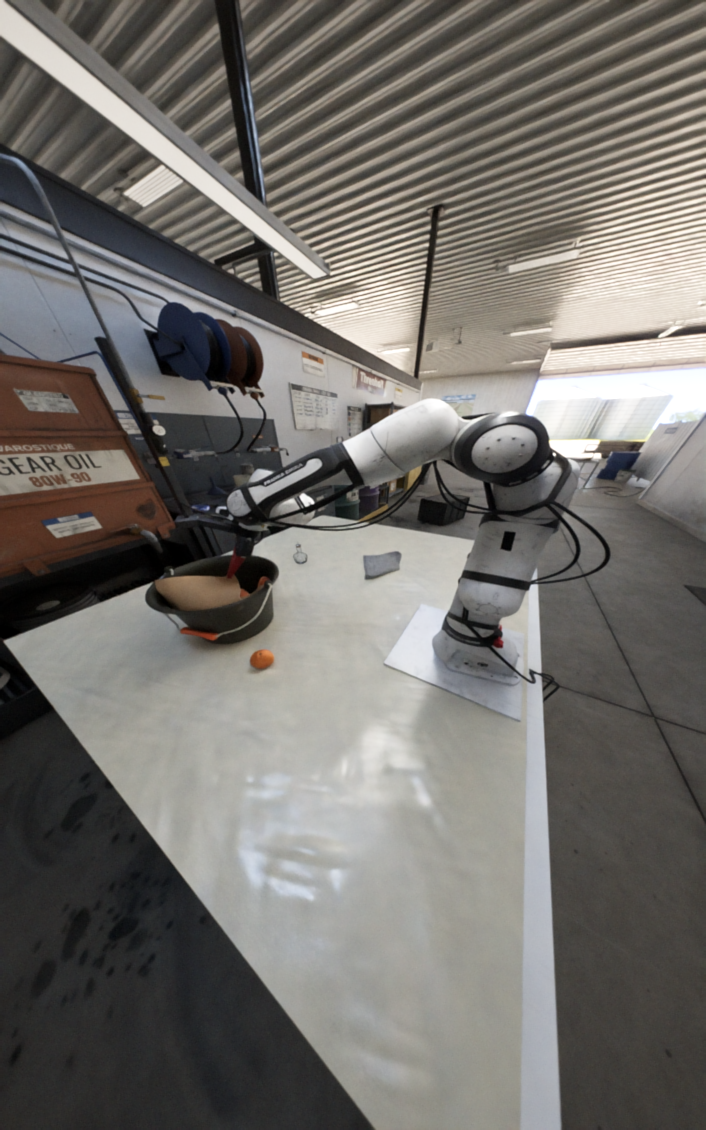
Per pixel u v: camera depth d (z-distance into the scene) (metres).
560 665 1.384
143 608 0.875
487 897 0.327
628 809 0.854
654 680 1.298
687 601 1.904
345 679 0.619
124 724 0.525
